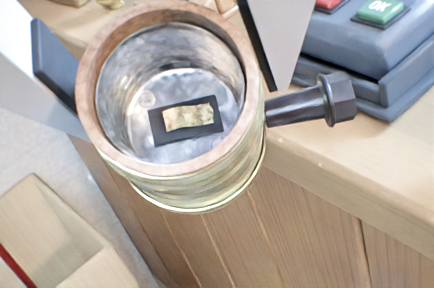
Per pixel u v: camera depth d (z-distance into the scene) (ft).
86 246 3.439
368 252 1.540
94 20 1.916
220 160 0.338
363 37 1.167
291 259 2.006
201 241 2.764
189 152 0.422
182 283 3.818
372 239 1.477
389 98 1.157
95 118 0.348
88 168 3.685
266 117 0.447
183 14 0.345
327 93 0.436
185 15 0.346
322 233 1.677
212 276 3.063
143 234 3.721
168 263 3.728
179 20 0.355
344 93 0.439
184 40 0.377
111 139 0.349
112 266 2.852
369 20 1.181
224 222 2.305
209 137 0.422
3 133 3.261
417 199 1.039
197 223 2.612
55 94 0.368
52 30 1.974
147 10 0.339
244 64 0.337
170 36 0.367
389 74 1.141
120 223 4.117
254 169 0.474
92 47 0.338
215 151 0.330
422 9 1.197
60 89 0.364
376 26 1.163
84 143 3.294
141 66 0.399
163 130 0.418
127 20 0.340
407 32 1.178
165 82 0.427
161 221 3.105
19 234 3.490
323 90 0.443
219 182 0.400
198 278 3.357
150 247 3.832
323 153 1.184
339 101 0.438
